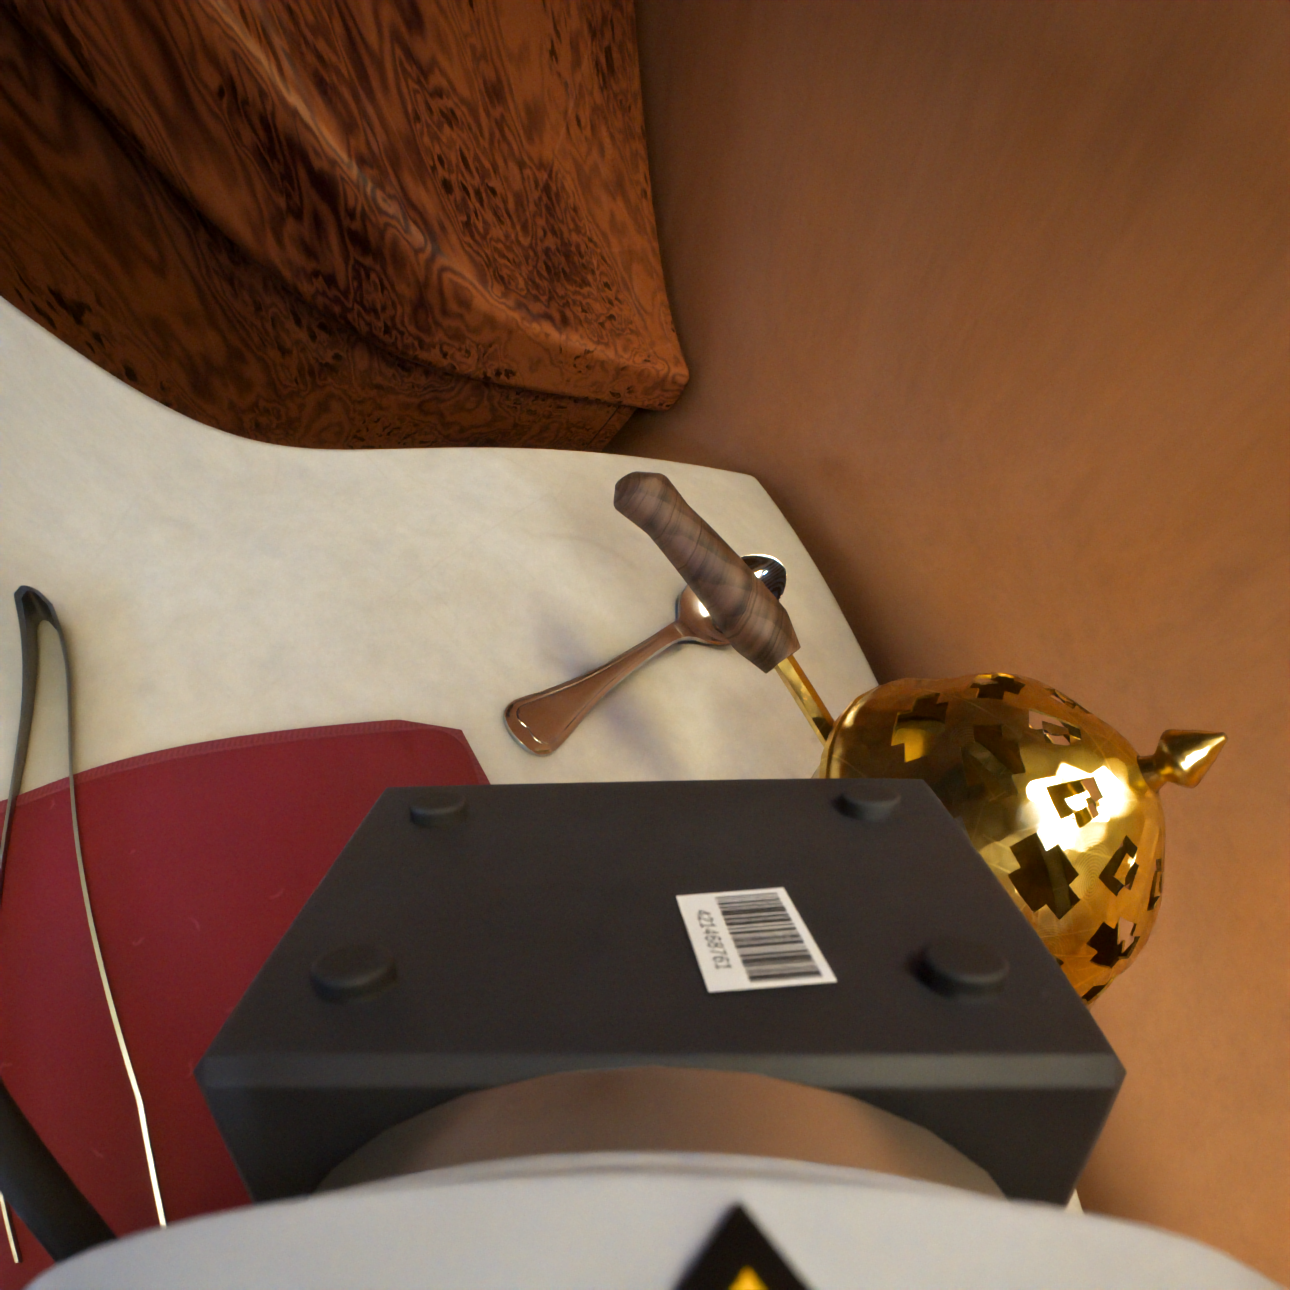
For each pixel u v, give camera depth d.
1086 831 0.165
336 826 0.219
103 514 0.204
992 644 0.307
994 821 0.169
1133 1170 0.324
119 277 0.295
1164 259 0.239
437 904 0.070
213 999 0.196
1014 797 0.167
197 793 0.203
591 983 0.060
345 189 0.276
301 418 0.330
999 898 0.068
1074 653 0.273
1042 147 0.260
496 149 0.313
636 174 0.357
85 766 0.192
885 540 0.327
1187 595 0.233
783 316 0.322
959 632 0.318
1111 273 0.245
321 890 0.073
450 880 0.074
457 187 0.299
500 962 0.063
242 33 0.264
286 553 0.230
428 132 0.296
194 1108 0.189
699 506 0.322
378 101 0.286
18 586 0.190
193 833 0.201
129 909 0.190
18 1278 0.160
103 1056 0.181
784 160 0.320
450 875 0.075
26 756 0.183
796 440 0.335
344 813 0.221
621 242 0.347
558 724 0.260
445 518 0.261
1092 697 0.276
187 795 0.202
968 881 0.070
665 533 0.199
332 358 0.315
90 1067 0.179
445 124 0.300
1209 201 0.235
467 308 0.300
